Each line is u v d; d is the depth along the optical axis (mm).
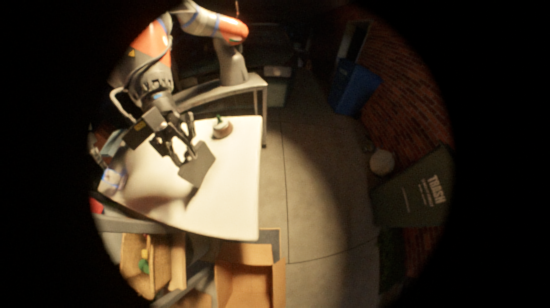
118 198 203
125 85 59
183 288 199
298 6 1309
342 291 514
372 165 1133
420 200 359
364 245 743
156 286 120
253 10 1790
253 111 1601
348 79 1117
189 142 199
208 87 620
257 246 535
